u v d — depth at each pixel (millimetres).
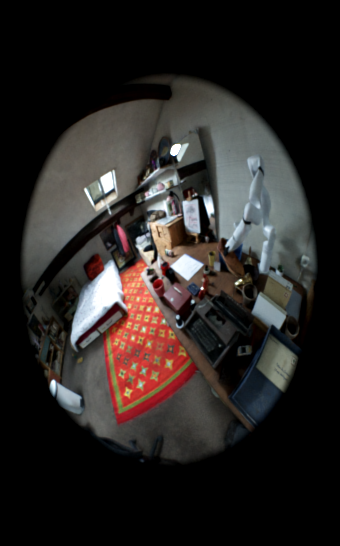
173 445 476
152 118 880
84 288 2663
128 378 1128
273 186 425
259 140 335
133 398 925
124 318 1939
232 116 377
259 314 461
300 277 400
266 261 627
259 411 153
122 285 2775
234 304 525
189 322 668
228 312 518
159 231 1729
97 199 1876
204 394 799
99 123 546
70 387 958
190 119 666
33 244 765
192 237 1525
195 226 1313
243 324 438
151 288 1081
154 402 866
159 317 1723
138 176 1921
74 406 610
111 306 1728
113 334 1732
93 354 1492
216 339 492
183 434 551
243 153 507
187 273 1045
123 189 2018
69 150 515
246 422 185
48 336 1241
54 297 2240
